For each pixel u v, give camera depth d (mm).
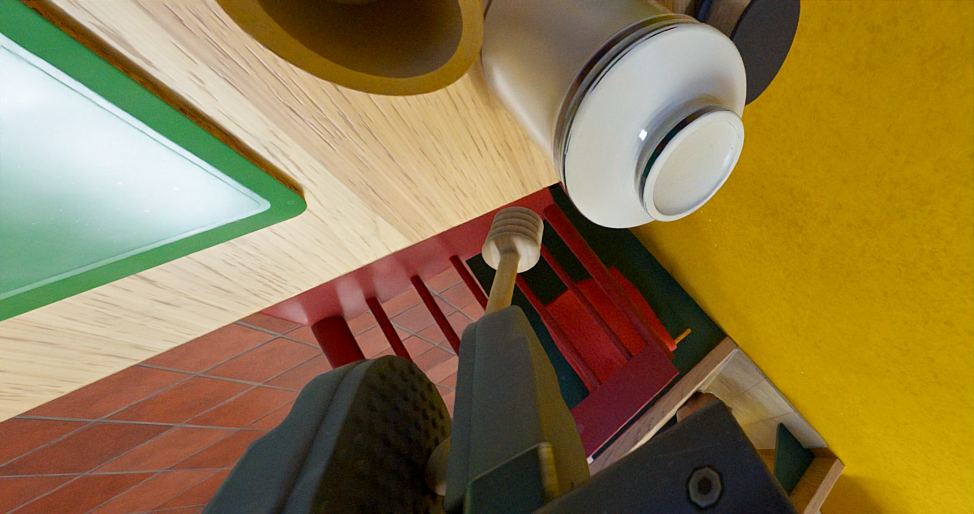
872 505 737
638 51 108
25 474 717
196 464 976
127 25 89
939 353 373
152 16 91
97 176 98
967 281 305
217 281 140
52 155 91
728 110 134
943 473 484
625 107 117
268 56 109
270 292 156
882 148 297
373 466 57
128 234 110
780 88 343
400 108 143
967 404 382
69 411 697
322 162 137
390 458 61
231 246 135
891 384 464
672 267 879
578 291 601
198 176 112
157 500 968
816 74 306
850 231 374
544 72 123
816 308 500
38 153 89
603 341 721
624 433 679
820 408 671
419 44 59
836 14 267
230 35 101
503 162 194
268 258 146
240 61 106
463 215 200
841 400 591
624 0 127
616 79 109
